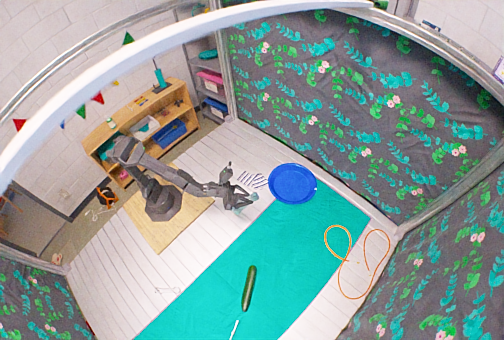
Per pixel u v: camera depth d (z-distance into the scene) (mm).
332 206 945
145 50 129
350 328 679
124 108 1701
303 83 727
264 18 567
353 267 813
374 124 639
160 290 815
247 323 744
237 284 817
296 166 1025
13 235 1950
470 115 323
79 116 1409
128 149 588
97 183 2046
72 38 860
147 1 1076
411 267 579
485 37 313
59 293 707
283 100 890
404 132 559
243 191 816
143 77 1689
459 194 470
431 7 443
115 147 580
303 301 770
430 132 478
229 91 1032
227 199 723
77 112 1342
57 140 1345
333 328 708
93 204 2068
